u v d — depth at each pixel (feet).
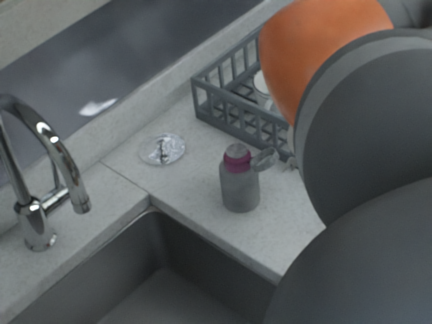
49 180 3.990
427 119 1.194
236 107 4.436
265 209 3.878
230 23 4.567
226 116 4.176
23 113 2.881
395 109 1.239
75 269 3.849
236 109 4.424
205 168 4.114
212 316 4.187
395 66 1.304
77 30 3.656
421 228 0.782
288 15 1.859
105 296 4.157
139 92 4.203
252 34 4.403
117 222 3.941
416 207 0.817
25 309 3.700
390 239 0.791
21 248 3.840
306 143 1.412
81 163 4.121
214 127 4.333
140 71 4.165
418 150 1.193
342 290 0.782
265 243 3.727
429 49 1.345
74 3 2.191
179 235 4.082
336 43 1.812
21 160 3.800
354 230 0.842
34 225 3.680
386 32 1.489
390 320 0.736
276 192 3.951
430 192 0.836
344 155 1.289
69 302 3.935
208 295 4.279
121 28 3.883
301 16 1.842
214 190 3.998
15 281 3.696
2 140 3.292
